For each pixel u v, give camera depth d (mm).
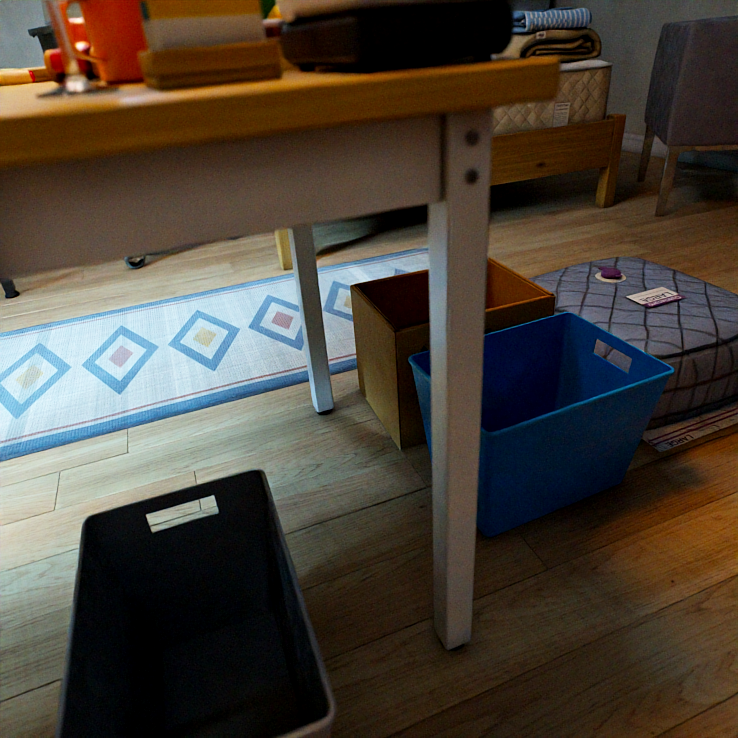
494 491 882
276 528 677
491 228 2438
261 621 850
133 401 1414
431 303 541
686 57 2111
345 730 711
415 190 455
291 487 1107
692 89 2152
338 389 1404
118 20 486
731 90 2120
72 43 479
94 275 2269
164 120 328
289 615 675
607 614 824
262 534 805
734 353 1127
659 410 1117
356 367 1488
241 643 821
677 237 2188
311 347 1211
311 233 1094
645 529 956
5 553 1008
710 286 1298
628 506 1003
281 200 419
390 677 765
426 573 909
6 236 364
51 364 1615
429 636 813
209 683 772
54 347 1709
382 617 845
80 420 1356
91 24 494
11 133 304
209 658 804
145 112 322
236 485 763
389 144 429
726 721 692
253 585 835
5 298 2114
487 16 393
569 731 692
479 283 508
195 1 371
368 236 2457
